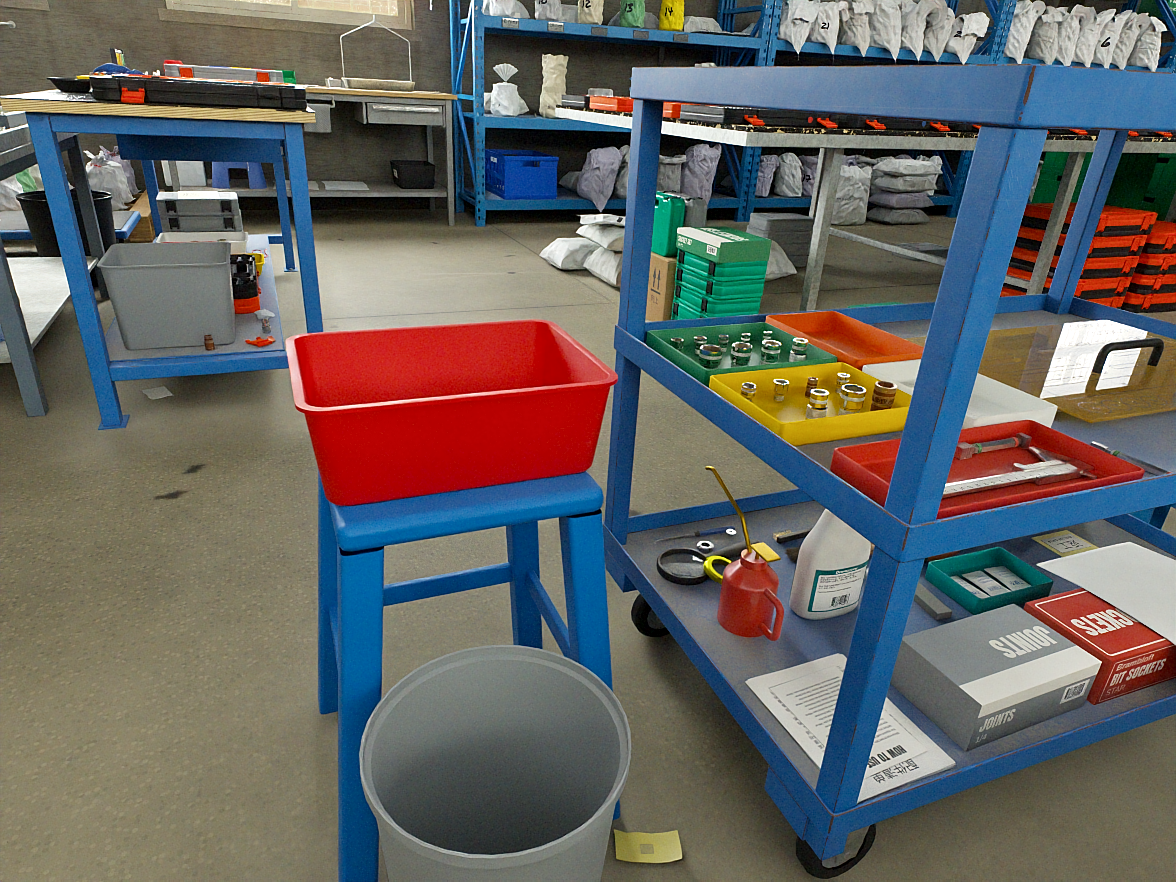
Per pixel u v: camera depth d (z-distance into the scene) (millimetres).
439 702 784
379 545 713
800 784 789
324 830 927
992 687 865
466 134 4911
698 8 5395
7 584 1329
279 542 1484
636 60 5459
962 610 1110
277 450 1842
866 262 4351
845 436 827
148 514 1554
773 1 4943
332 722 1080
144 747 1028
